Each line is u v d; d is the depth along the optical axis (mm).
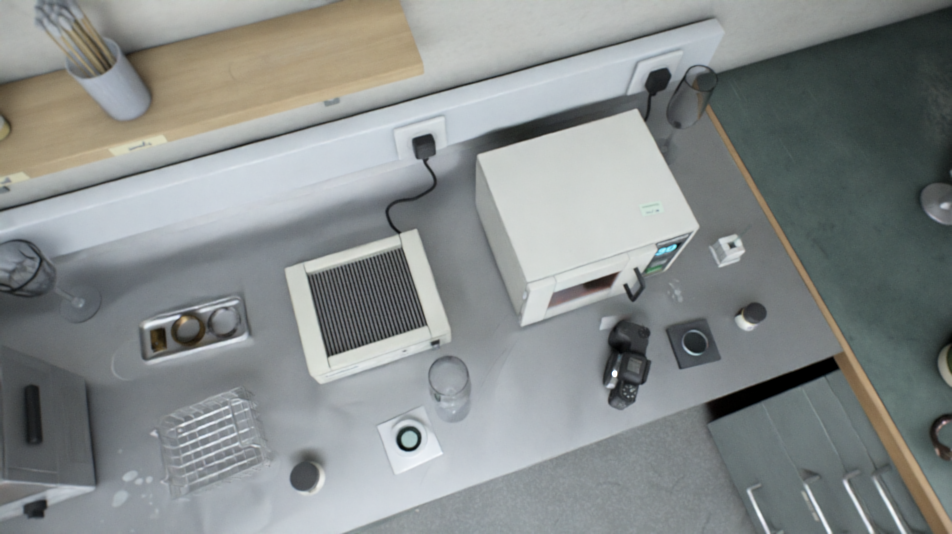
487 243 1117
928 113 1236
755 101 1242
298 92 740
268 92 740
